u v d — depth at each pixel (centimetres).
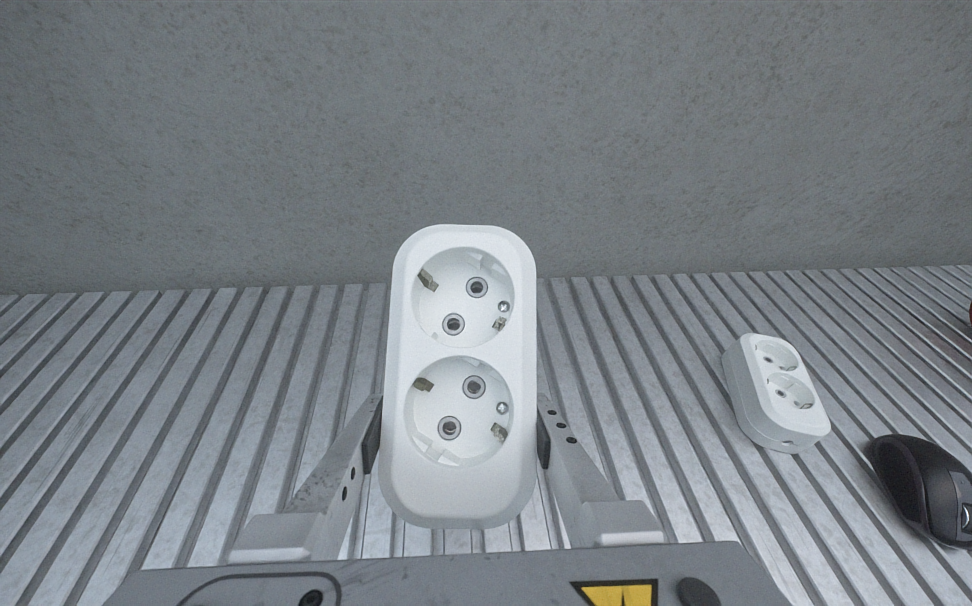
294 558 7.1
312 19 35.2
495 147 46.1
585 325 44.1
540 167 48.6
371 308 42.5
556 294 45.9
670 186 52.6
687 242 60.9
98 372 35.1
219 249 53.4
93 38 34.8
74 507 26.9
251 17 34.7
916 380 39.3
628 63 40.5
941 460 28.9
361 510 28.7
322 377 35.6
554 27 37.5
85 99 38.3
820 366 40.0
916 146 51.6
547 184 50.6
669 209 55.6
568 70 40.5
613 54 39.7
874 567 27.2
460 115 42.9
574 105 43.3
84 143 41.4
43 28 33.9
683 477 30.9
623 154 48.4
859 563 26.9
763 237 61.6
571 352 40.6
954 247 68.0
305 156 44.7
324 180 47.2
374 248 55.8
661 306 45.4
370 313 42.0
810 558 27.0
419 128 43.5
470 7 35.7
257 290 43.6
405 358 12.9
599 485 9.5
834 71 43.2
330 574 6.1
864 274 52.6
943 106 47.6
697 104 44.5
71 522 26.6
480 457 13.3
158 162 43.6
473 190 50.2
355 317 41.6
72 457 29.6
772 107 45.6
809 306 46.9
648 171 50.5
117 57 36.0
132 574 6.0
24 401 32.3
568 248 59.4
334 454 10.5
